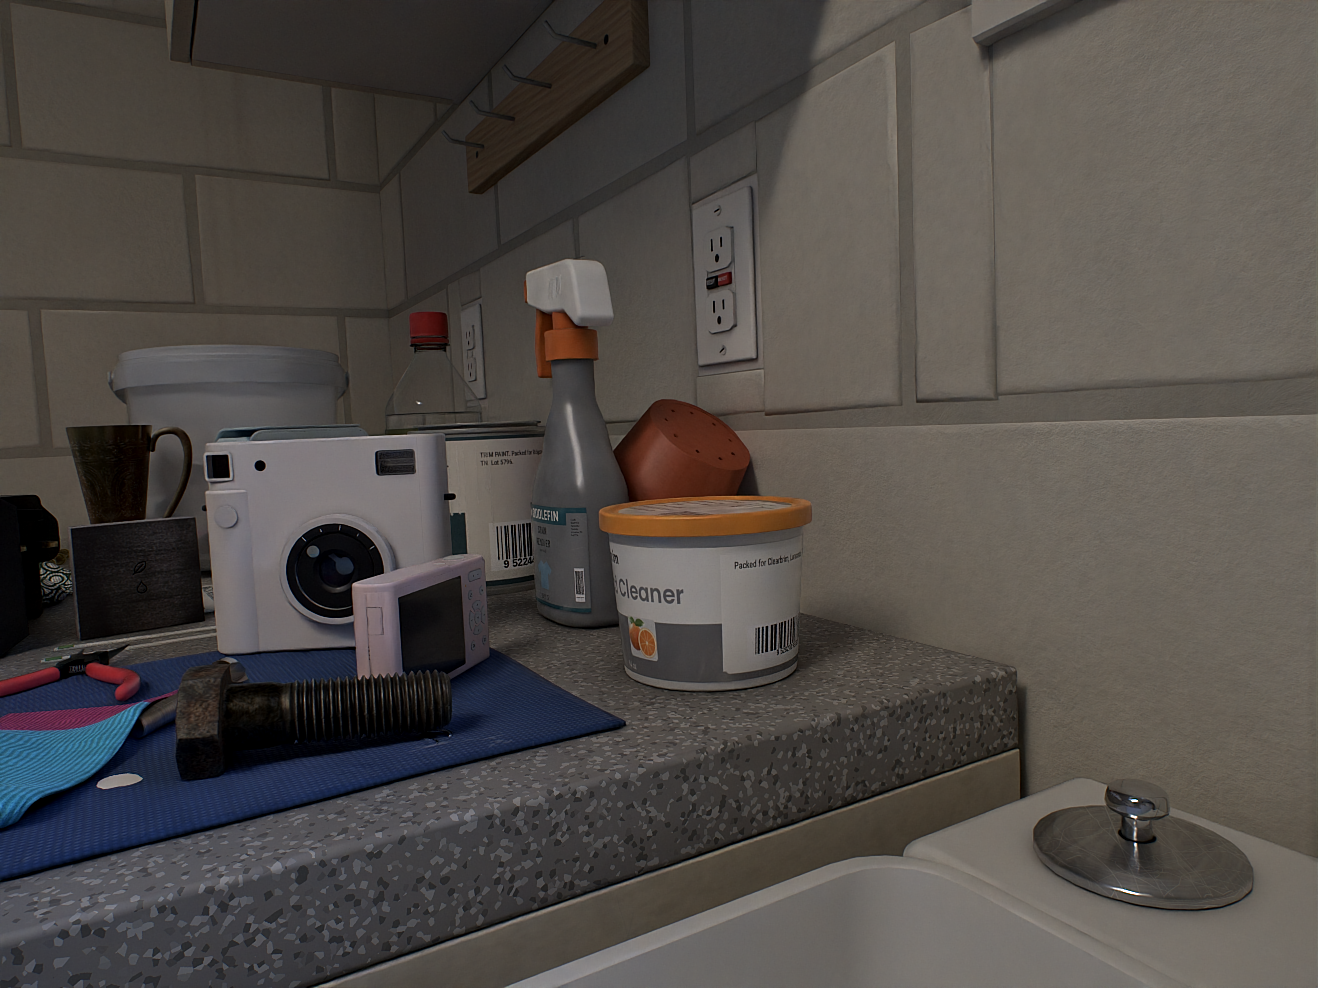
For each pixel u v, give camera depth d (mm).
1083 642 396
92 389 1239
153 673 455
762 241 574
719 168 610
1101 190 373
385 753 324
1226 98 329
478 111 860
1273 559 326
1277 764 330
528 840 287
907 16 458
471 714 368
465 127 1054
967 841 326
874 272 489
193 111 1287
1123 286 368
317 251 1382
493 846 281
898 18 464
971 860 312
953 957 301
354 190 1407
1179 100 343
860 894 310
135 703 391
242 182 1324
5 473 1193
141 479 735
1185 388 350
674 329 676
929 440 466
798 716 353
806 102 527
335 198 1393
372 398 1434
